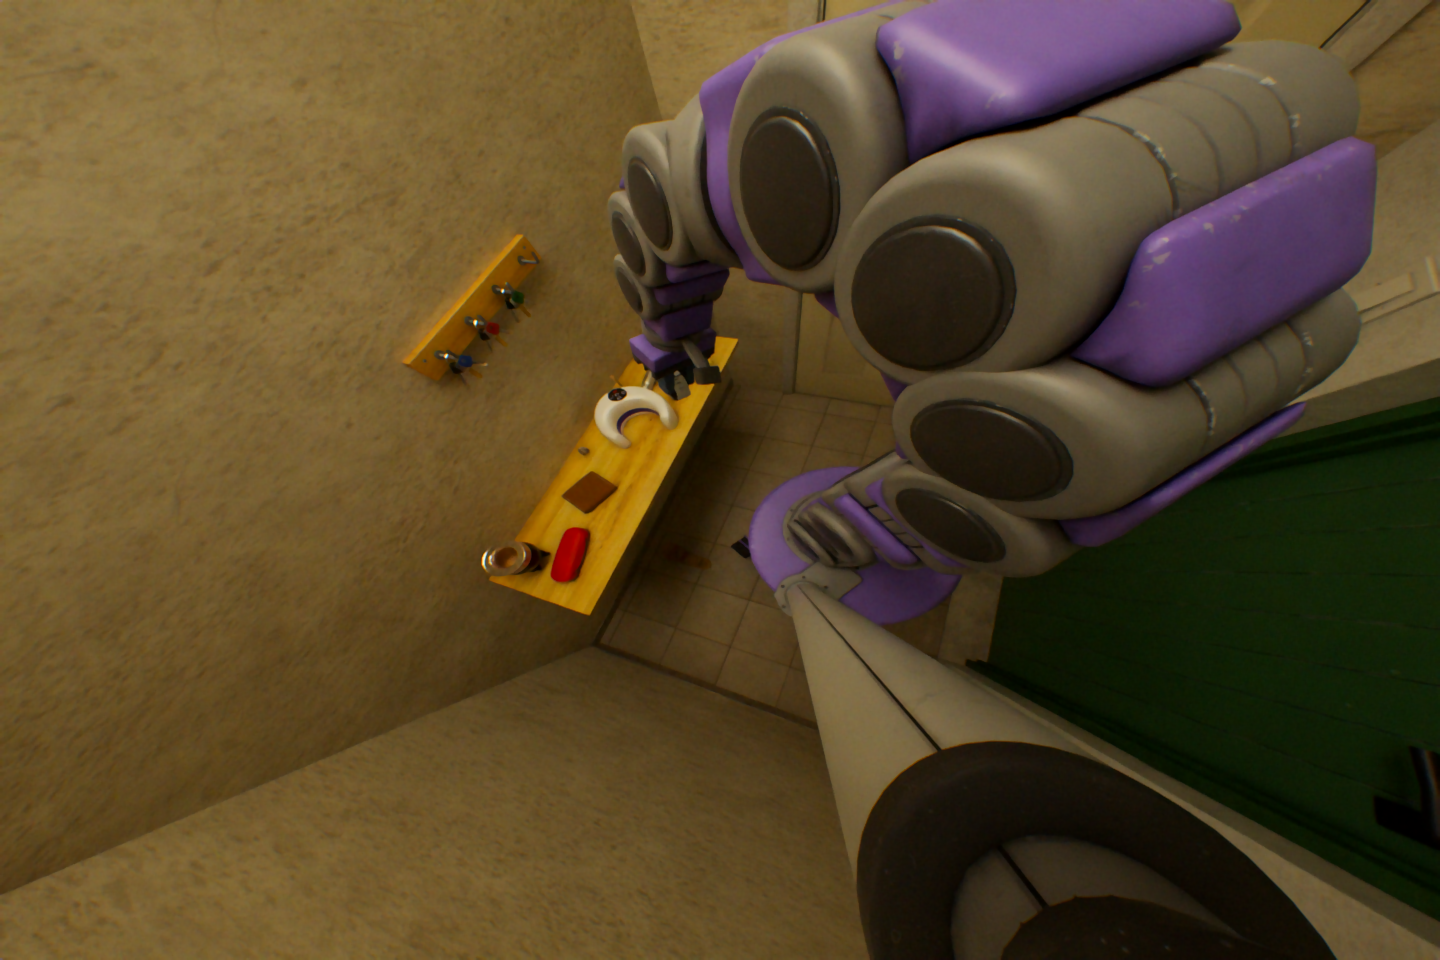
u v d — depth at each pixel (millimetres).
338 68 374
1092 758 56
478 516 741
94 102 274
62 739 366
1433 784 402
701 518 1711
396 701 719
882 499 218
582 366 862
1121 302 78
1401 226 532
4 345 276
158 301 328
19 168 260
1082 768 50
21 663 330
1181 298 73
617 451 916
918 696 78
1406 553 516
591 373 901
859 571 561
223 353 372
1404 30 477
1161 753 674
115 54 275
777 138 103
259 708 511
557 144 614
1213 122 73
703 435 1833
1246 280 76
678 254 209
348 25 370
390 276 473
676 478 1723
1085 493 105
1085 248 71
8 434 289
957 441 127
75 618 348
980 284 87
